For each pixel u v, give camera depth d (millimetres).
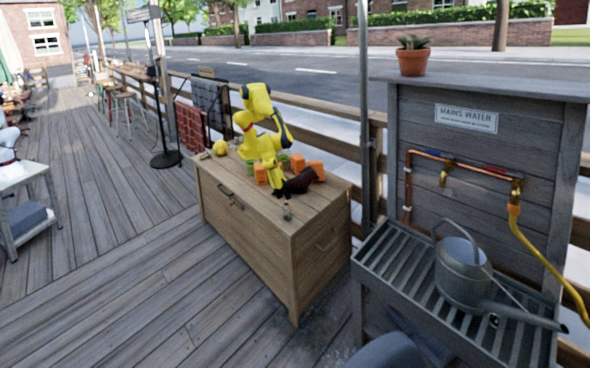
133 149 3767
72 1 15336
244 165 1921
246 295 1569
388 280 1093
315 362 1232
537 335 867
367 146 1442
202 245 1965
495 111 993
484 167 1006
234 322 1431
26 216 2128
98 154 3721
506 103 964
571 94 743
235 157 2052
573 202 868
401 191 1340
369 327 1224
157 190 2717
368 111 1540
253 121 1958
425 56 1066
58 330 1481
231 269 1747
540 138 911
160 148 3730
